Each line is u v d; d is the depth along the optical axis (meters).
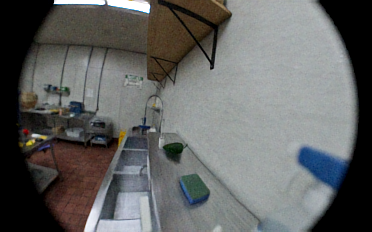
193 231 0.126
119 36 1.718
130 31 1.577
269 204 0.137
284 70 0.159
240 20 0.270
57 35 1.019
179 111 0.810
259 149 0.206
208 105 0.446
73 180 0.898
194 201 0.200
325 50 0.071
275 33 0.164
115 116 2.679
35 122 1.276
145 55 2.762
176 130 0.830
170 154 0.460
